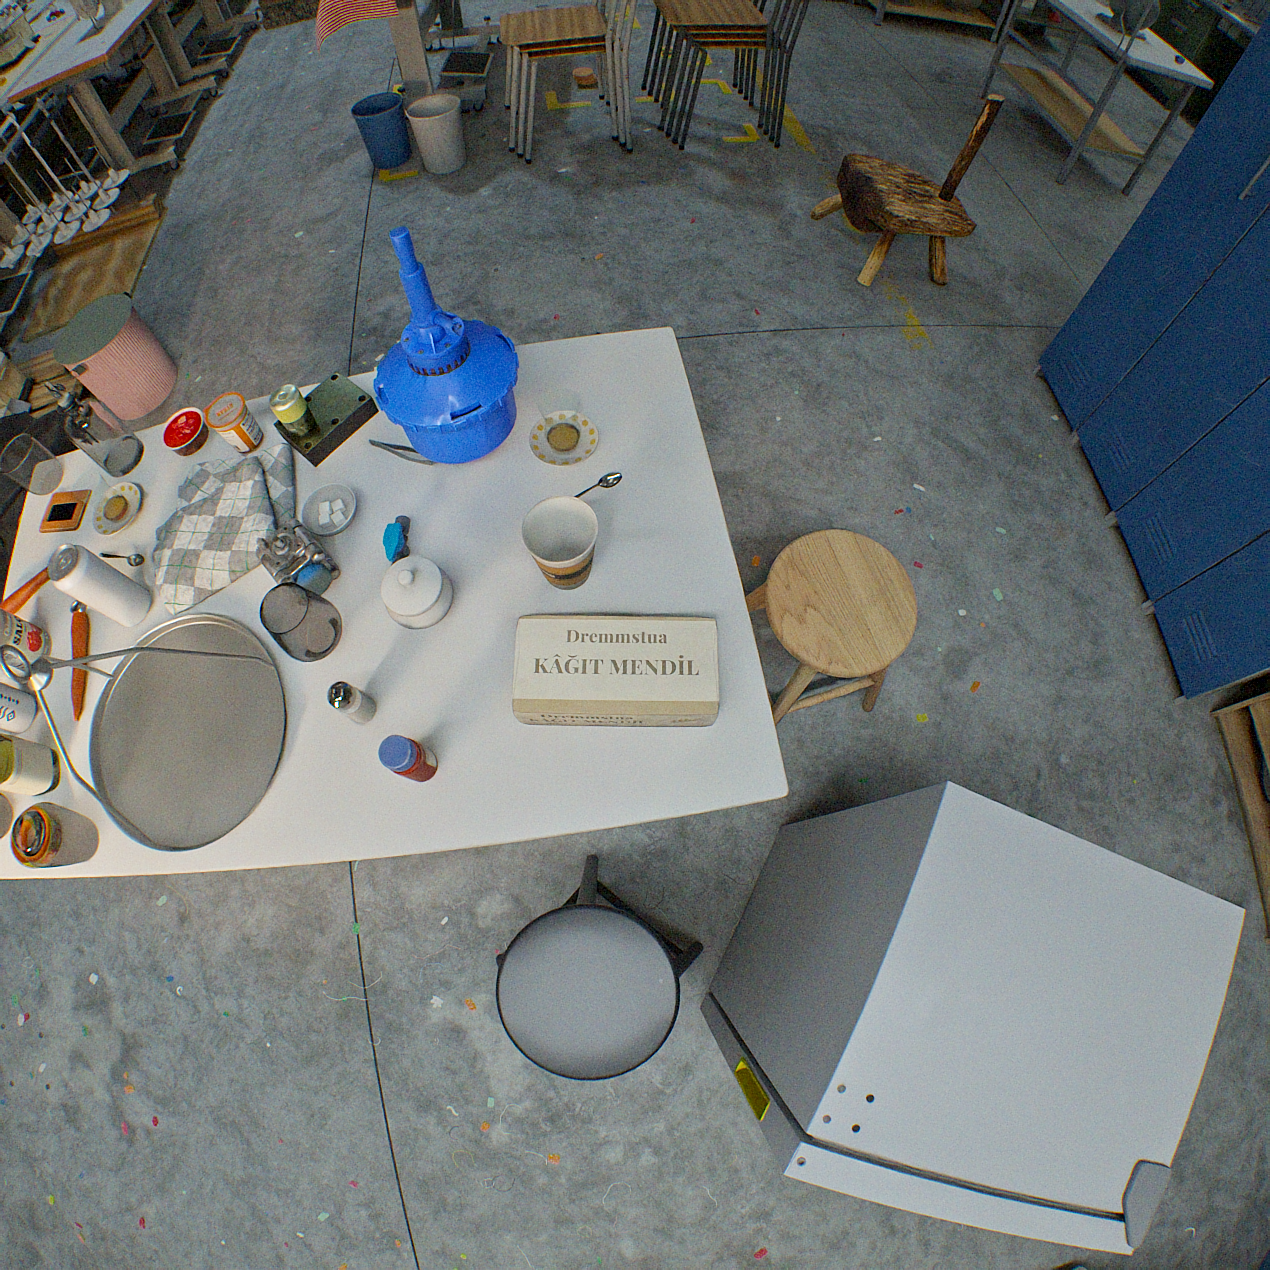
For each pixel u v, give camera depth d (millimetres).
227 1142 1178
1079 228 2296
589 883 1202
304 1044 1279
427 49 2777
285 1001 1312
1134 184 2379
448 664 818
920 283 2091
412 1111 1236
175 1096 1207
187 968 1324
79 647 799
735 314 2004
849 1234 1130
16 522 1594
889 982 594
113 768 759
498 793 764
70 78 1730
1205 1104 1172
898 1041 572
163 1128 1174
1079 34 2262
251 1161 1165
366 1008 1317
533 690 733
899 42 2925
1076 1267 1016
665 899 1415
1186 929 595
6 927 1318
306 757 774
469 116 2485
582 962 968
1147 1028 559
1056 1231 482
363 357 1947
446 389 751
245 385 1921
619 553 870
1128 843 1434
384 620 837
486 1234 1135
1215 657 1380
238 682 804
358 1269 1083
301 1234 1106
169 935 1349
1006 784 1496
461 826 750
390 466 919
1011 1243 1091
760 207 2219
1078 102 2372
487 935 1383
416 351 715
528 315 1999
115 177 1981
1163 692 1574
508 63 2180
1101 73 3063
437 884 1420
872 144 2431
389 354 795
